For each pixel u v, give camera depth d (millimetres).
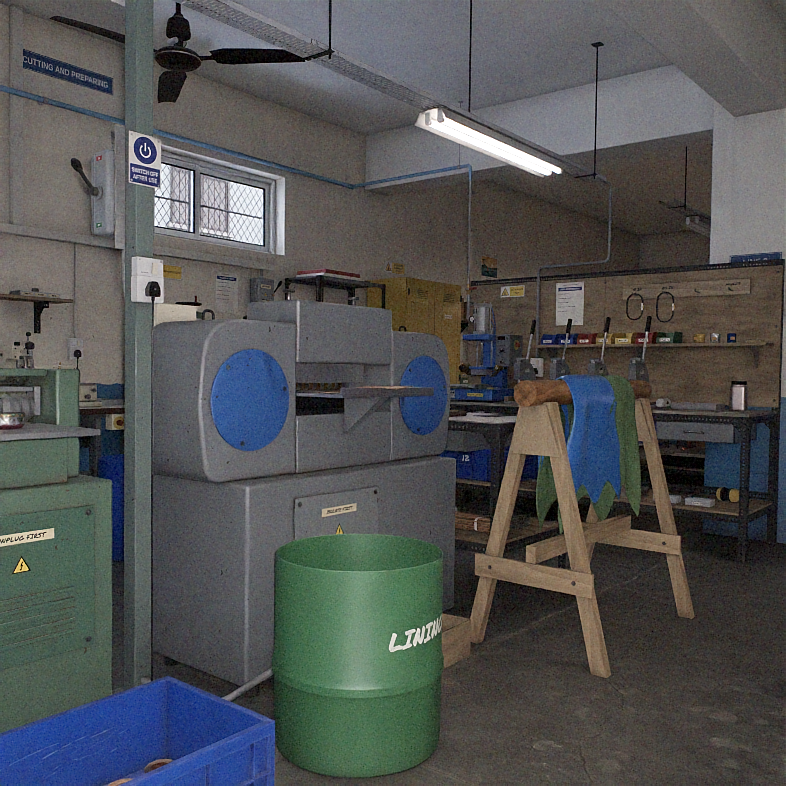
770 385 4743
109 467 4097
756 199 4845
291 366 2615
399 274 7353
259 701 2411
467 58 5192
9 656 1961
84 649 2125
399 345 3054
